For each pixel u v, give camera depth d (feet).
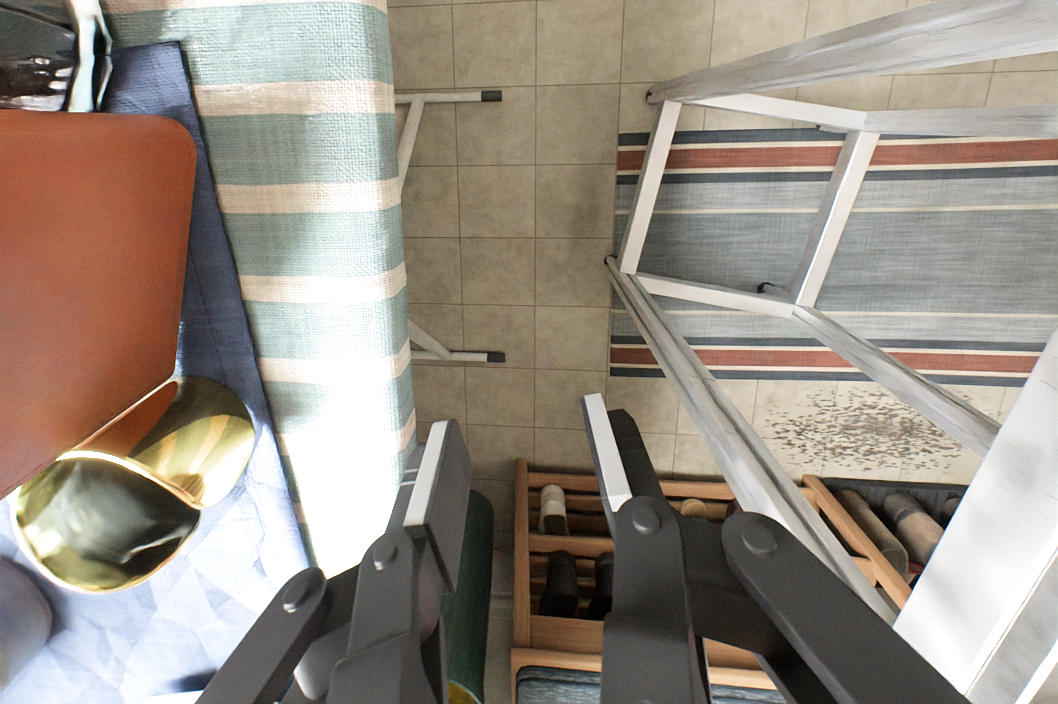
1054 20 0.734
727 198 3.266
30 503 0.440
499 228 3.503
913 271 3.255
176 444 0.436
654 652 0.191
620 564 0.245
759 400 3.622
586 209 3.400
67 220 0.337
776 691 2.328
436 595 0.303
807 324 2.799
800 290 2.926
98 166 0.352
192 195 0.469
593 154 3.300
